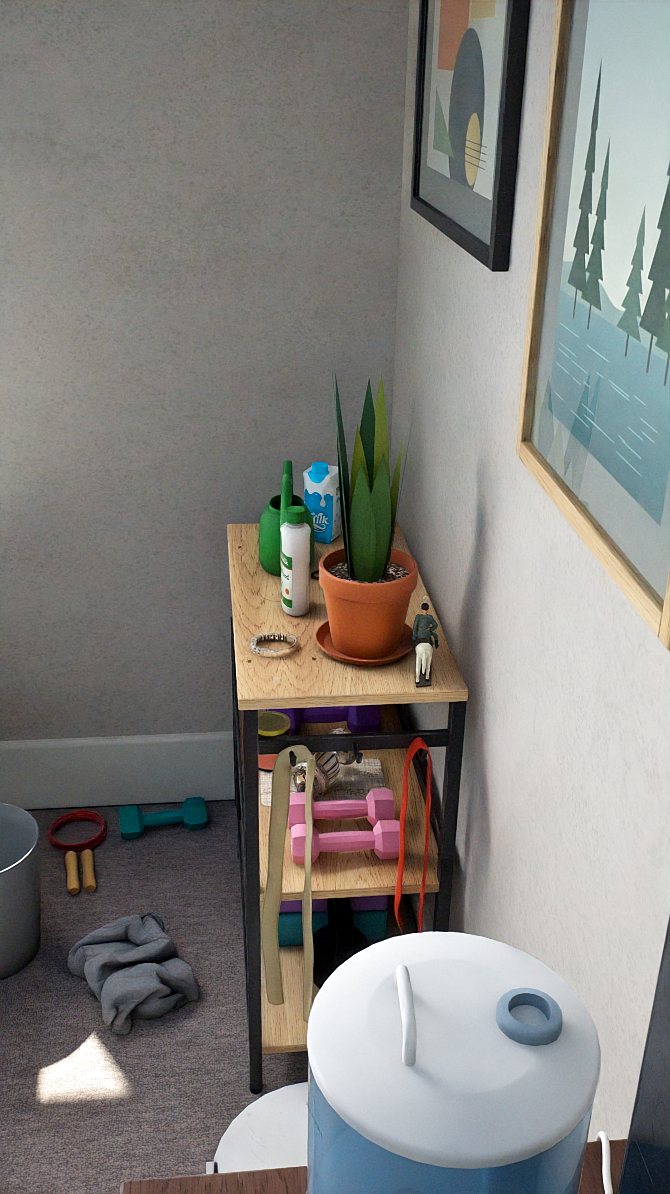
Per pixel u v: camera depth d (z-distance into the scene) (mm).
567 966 1300
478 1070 656
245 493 2453
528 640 1420
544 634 1351
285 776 1720
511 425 1469
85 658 2581
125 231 2194
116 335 2277
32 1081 2014
